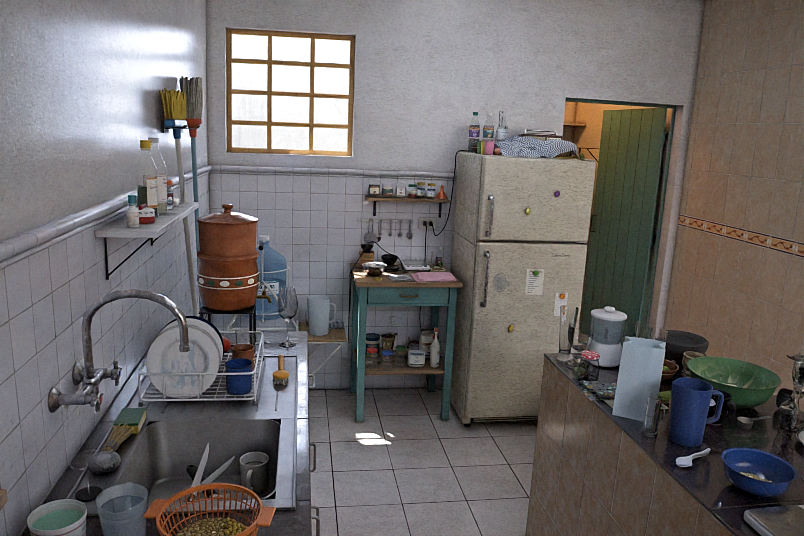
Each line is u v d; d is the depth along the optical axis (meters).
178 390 1.883
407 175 3.961
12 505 1.205
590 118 5.679
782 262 3.344
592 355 2.242
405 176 3.970
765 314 3.469
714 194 3.929
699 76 4.079
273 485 1.782
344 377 4.211
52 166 1.422
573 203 3.427
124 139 2.004
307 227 3.955
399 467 3.256
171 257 2.729
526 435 3.671
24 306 1.267
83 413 1.622
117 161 1.933
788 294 3.298
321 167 3.894
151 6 2.311
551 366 2.467
